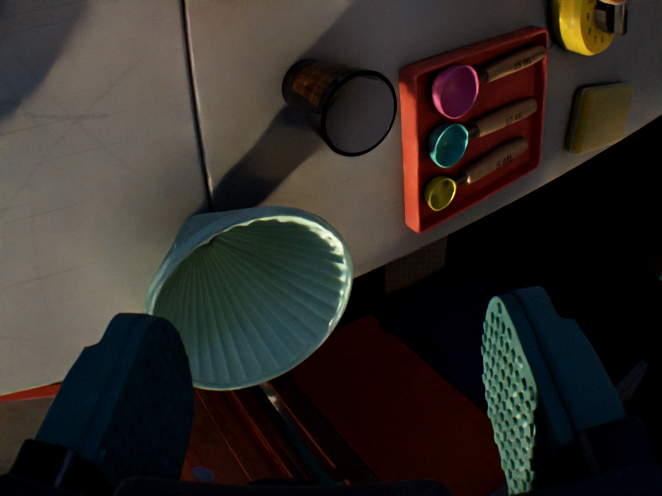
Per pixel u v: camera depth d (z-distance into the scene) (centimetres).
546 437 6.8
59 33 24.4
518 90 44.3
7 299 26.0
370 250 40.7
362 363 152.0
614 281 142.1
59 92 25.2
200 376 25.2
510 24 42.0
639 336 134.7
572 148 50.8
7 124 24.0
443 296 179.6
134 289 30.6
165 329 10.9
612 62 53.5
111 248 29.1
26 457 6.1
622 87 52.8
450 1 37.7
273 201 34.4
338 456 56.6
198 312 28.4
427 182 40.9
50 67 24.6
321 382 145.1
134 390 8.8
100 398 7.9
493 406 10.5
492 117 41.4
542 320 9.1
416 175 38.3
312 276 29.4
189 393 11.6
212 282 30.5
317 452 58.0
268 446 54.2
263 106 32.0
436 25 37.6
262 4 30.1
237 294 30.4
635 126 61.9
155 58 27.6
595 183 144.3
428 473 111.3
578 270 154.7
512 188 48.9
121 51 26.4
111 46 26.1
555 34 44.3
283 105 32.7
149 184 29.4
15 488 5.0
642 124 63.2
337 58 33.9
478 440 119.8
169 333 11.2
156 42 27.4
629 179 133.3
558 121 50.2
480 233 193.6
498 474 107.8
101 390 8.1
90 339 29.7
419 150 39.7
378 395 139.2
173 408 10.3
